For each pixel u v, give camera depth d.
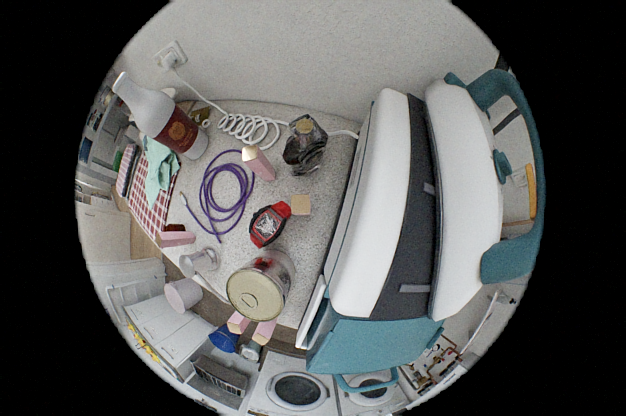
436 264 0.087
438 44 0.058
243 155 0.167
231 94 0.289
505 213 0.223
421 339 0.089
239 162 0.272
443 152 0.092
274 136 0.281
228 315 0.969
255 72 0.213
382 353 0.090
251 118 0.275
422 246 0.098
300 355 0.771
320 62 0.172
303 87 0.239
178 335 0.462
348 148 0.275
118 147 0.263
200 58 0.157
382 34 0.091
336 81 0.204
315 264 0.240
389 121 0.124
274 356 0.706
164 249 0.236
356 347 0.096
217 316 0.957
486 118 0.058
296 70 0.199
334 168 0.268
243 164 0.271
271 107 0.295
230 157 0.274
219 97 0.304
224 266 0.237
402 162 0.115
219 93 0.286
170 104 0.137
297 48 0.152
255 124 0.274
